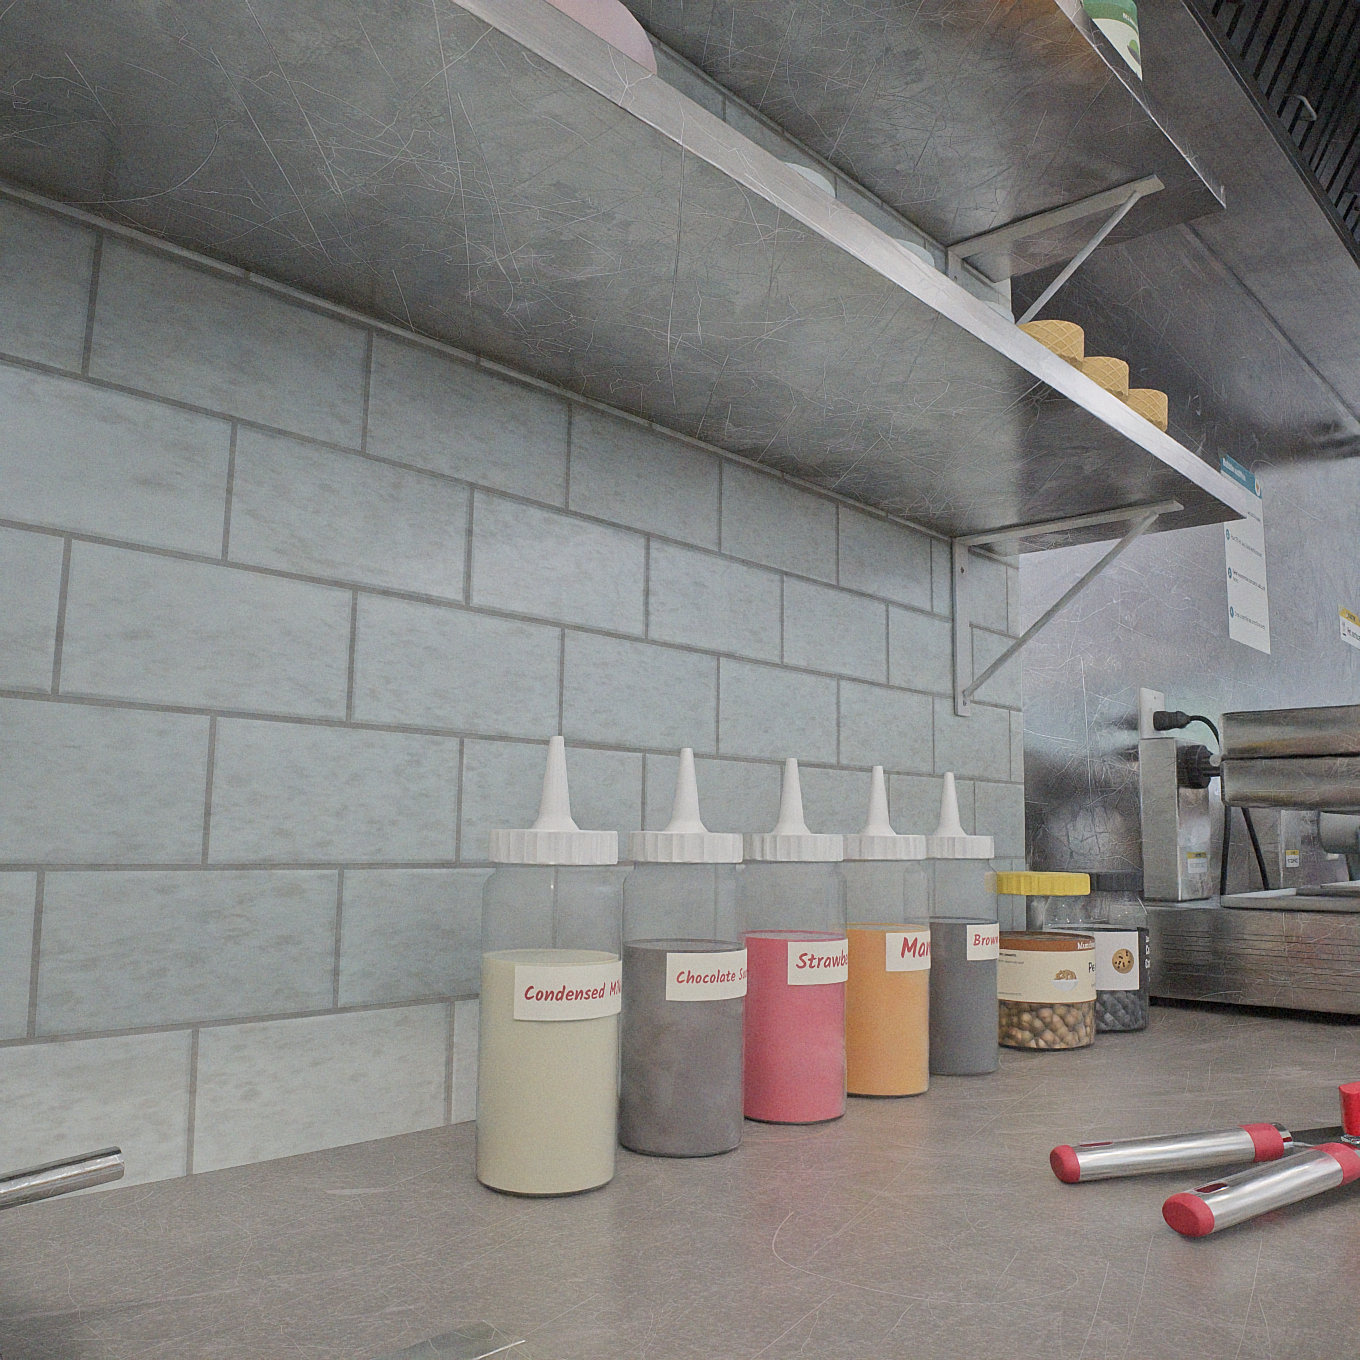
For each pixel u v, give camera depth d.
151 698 0.538
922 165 1.001
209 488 0.567
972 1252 0.453
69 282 0.522
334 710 0.609
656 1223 0.485
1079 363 0.889
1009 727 1.166
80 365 0.524
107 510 0.529
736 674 0.855
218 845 0.557
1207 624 1.648
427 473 0.665
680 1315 0.390
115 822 0.522
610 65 0.447
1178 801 1.199
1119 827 1.359
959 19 0.813
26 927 0.490
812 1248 0.457
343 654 0.616
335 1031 0.595
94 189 0.508
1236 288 1.882
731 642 0.854
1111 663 1.376
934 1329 0.380
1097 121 0.928
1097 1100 0.719
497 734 0.688
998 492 0.956
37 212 0.513
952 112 0.923
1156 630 1.495
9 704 0.492
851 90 0.899
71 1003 0.501
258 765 0.576
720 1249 0.455
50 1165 0.341
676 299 0.617
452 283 0.601
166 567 0.548
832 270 0.581
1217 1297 0.404
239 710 0.570
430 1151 0.587
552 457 0.737
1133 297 1.534
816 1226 0.483
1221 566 1.716
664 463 0.815
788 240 0.552
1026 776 1.190
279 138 0.471
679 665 0.810
